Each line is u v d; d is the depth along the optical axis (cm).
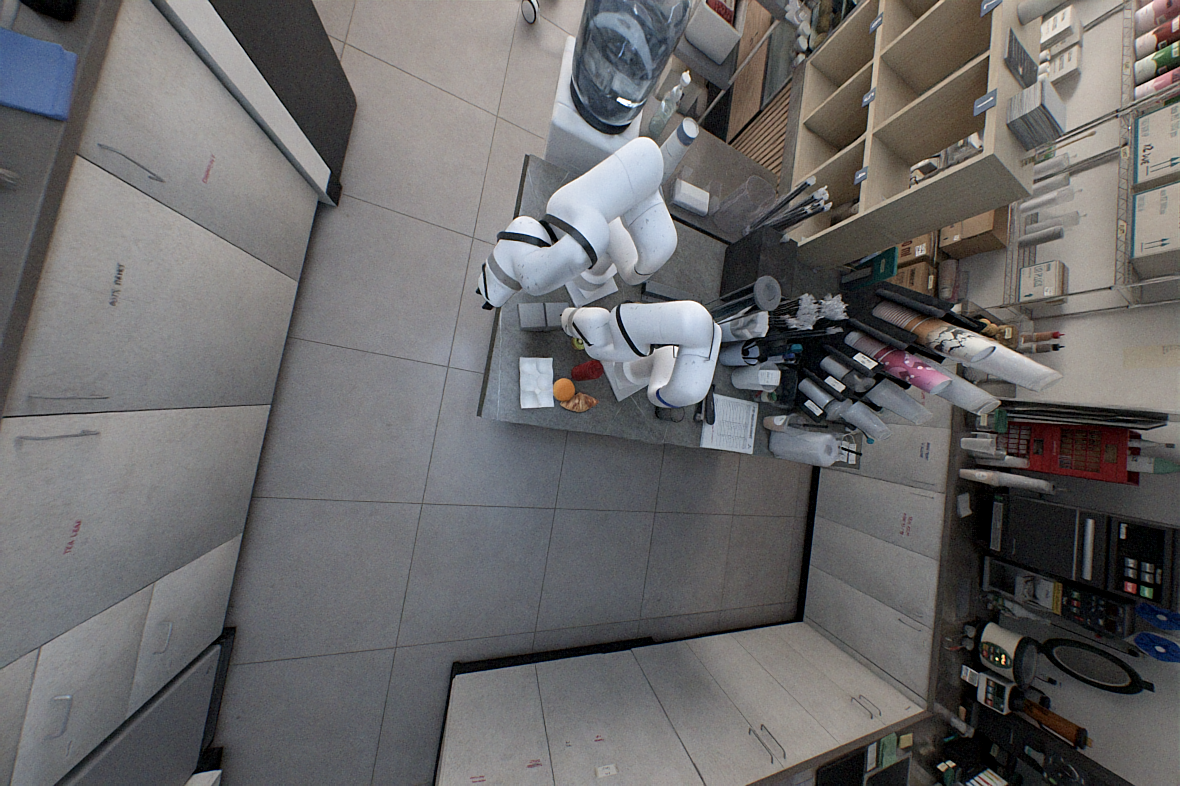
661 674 176.6
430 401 159.5
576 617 189.8
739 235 121.2
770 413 126.3
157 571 91.4
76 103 57.1
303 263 139.8
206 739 123.5
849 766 146.1
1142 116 170.6
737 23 158.3
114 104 63.7
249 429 118.4
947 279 240.1
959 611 202.7
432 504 160.0
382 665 151.4
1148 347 177.4
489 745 126.0
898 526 207.5
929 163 266.1
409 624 155.9
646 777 124.0
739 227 121.2
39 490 62.9
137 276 73.6
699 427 112.6
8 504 58.8
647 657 187.6
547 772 120.0
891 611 203.3
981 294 245.9
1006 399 184.3
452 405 163.5
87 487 71.0
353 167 146.8
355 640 147.2
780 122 146.1
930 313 85.1
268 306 116.8
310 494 140.8
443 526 161.9
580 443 190.8
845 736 156.3
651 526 210.3
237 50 85.2
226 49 82.3
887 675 199.8
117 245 68.7
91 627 76.5
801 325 97.3
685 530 221.1
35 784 69.8
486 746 125.4
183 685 106.2
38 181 54.9
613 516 199.4
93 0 57.2
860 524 227.9
